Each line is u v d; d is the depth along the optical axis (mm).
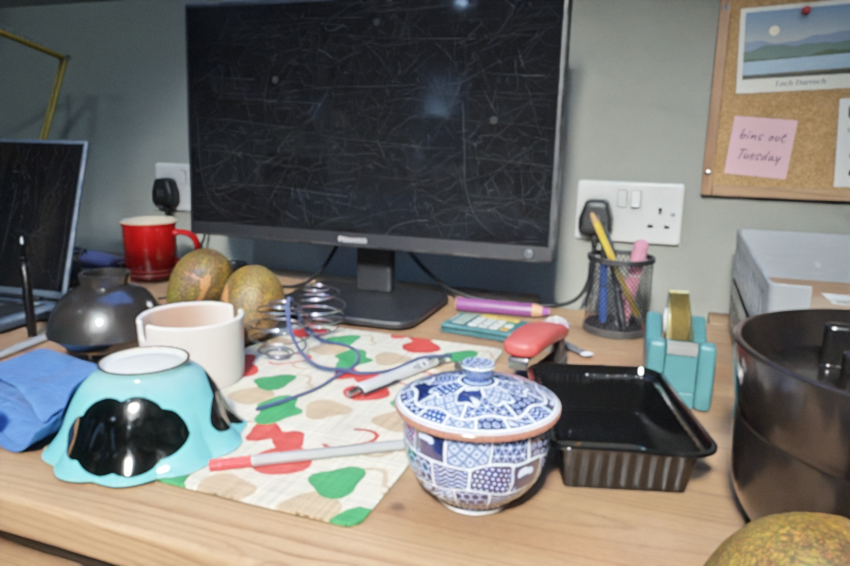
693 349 590
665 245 953
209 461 474
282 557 386
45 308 846
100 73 1243
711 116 887
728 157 893
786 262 830
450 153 831
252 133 926
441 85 822
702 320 686
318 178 901
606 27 924
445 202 843
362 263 971
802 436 347
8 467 482
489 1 787
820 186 863
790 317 474
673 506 447
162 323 666
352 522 418
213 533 408
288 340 775
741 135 883
